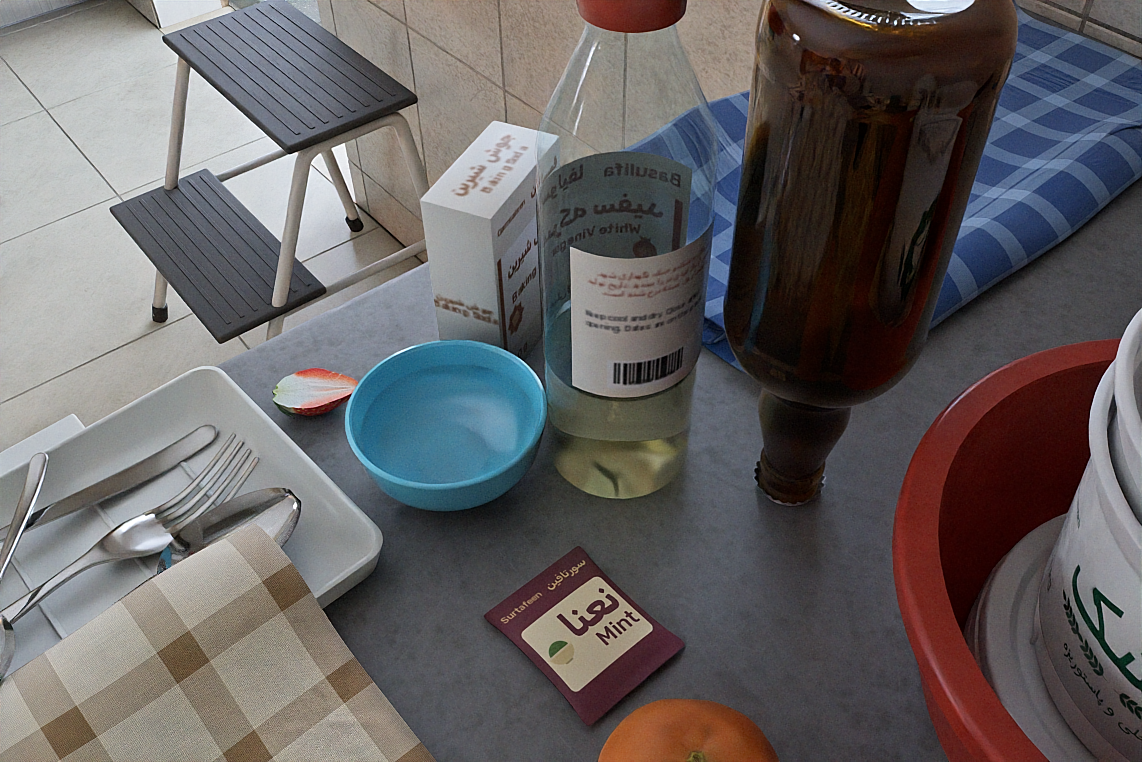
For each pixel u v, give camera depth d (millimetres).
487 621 421
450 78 1567
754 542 447
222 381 493
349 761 368
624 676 399
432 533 452
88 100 2431
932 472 345
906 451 482
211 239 1648
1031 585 376
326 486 448
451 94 1588
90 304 1920
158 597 392
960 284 541
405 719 392
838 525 453
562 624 413
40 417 1721
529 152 470
